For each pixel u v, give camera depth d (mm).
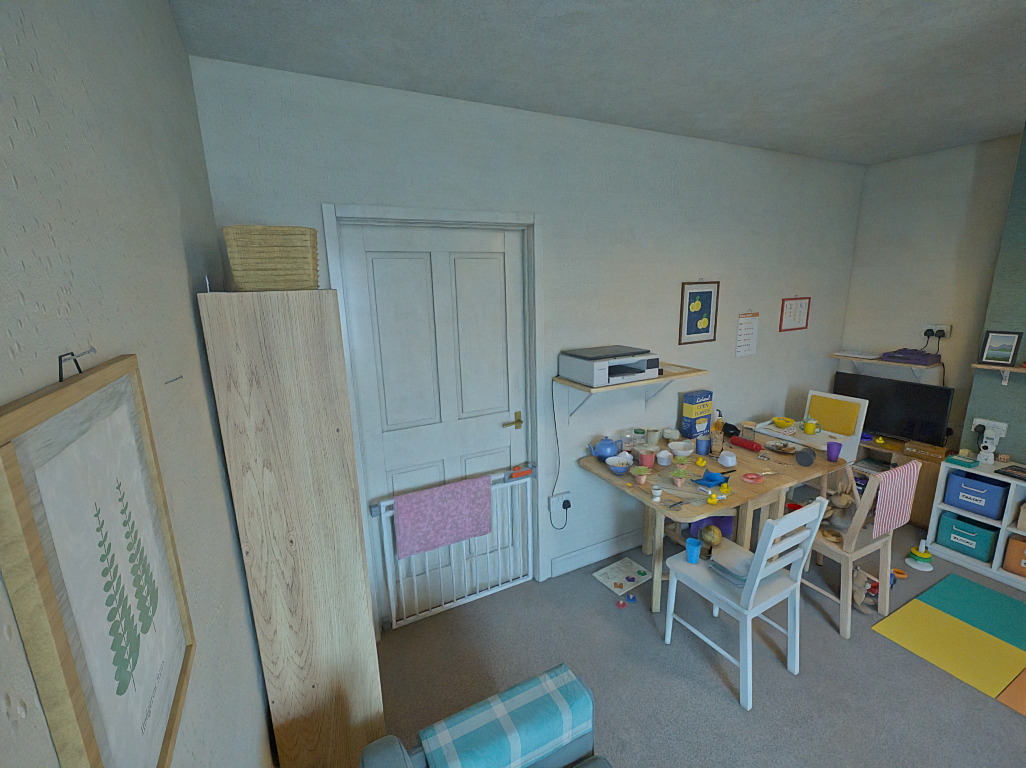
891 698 1900
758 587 1933
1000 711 1831
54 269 382
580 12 1371
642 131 2460
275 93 1684
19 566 267
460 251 2203
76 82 491
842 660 2094
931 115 2369
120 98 652
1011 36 1586
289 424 1081
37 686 281
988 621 2294
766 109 2216
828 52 1663
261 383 1038
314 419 1105
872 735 1751
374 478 2214
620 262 2553
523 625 2363
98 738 333
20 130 358
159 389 644
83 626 332
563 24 1433
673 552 2955
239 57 1579
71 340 395
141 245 654
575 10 1360
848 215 3458
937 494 2779
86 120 505
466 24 1417
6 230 320
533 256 2294
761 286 3146
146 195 723
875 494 2044
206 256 1310
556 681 1322
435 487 2265
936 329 3167
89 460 378
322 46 1522
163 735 460
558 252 2359
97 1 607
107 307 490
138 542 462
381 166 1896
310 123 1752
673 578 2126
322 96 1754
